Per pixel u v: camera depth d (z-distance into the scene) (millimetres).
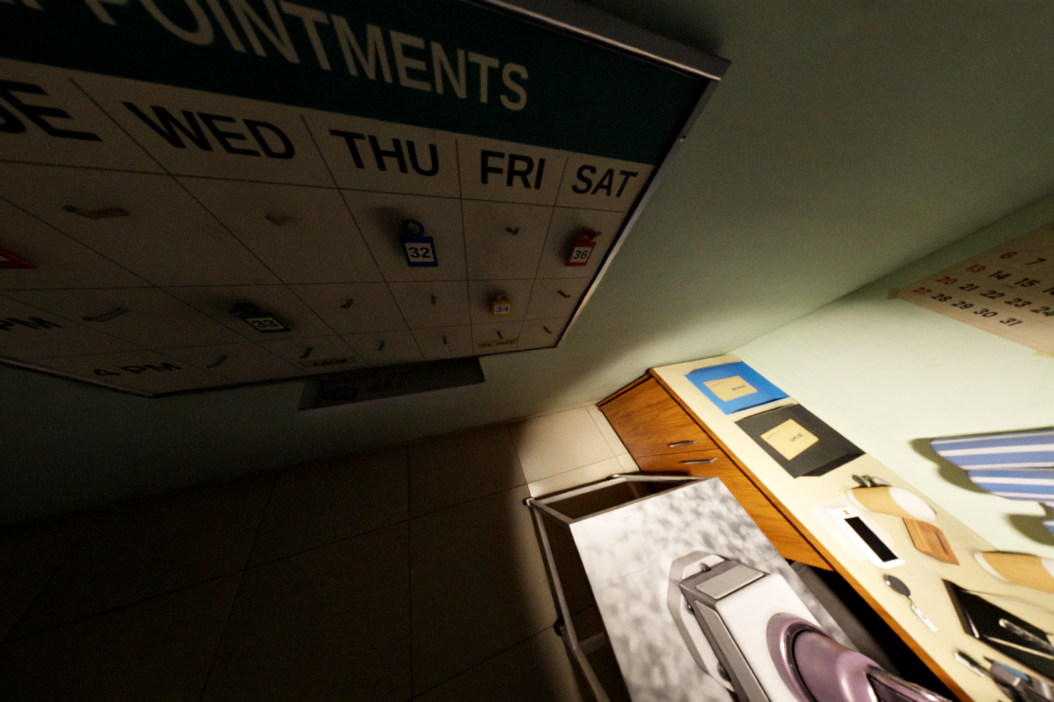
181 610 799
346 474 1153
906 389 757
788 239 438
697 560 532
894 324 753
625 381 1242
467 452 1307
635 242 347
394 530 1024
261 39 127
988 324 621
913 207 444
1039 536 617
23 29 110
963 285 641
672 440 1047
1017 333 592
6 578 800
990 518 673
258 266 234
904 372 754
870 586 566
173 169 161
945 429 709
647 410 1155
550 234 285
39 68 119
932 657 492
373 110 160
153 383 348
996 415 636
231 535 947
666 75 180
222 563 889
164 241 196
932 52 221
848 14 183
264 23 123
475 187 218
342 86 147
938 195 429
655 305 545
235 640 771
